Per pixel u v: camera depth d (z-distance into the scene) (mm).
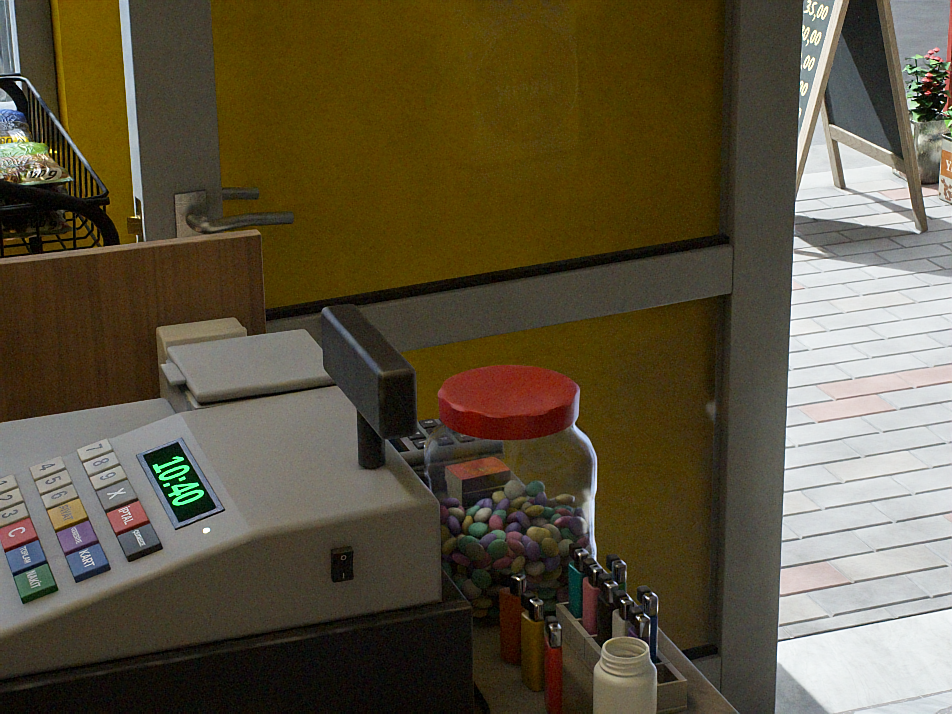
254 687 1579
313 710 1603
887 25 5586
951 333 5084
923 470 4333
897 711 3438
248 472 1649
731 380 3030
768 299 3014
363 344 1597
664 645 1777
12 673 1520
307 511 1578
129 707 1549
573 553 1766
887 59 5655
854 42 5819
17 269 1994
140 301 2045
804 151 5624
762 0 2853
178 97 2536
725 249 2955
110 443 1747
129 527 1593
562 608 1787
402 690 1624
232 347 1878
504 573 1730
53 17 2693
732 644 3186
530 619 1691
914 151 5740
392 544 1591
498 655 1765
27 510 1662
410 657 1617
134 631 1542
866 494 4226
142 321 2053
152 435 1741
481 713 1677
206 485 1633
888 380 4803
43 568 1567
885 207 6061
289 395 1792
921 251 5678
